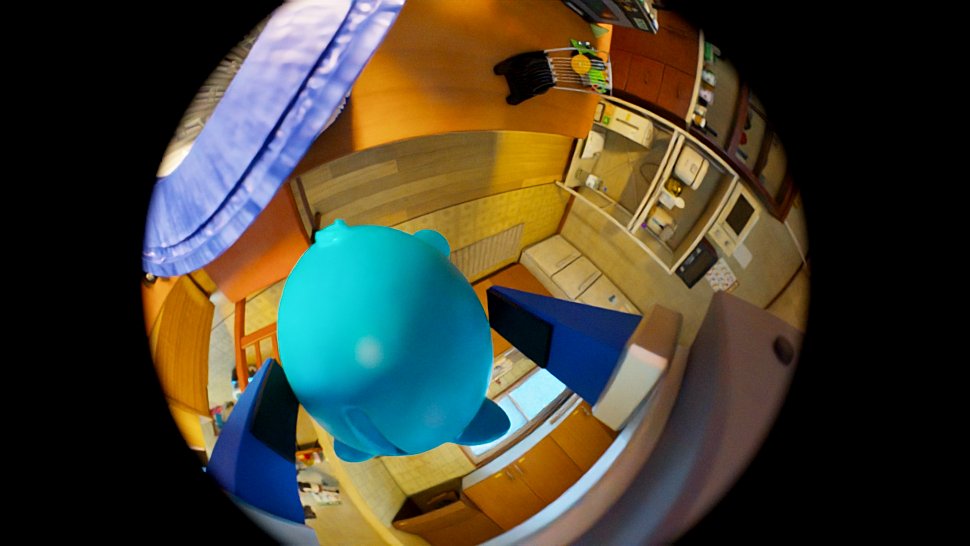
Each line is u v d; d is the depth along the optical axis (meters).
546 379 1.942
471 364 0.050
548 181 1.522
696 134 0.446
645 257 1.432
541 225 2.012
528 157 1.197
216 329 0.415
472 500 0.808
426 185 0.960
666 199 0.899
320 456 0.916
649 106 0.617
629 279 1.681
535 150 1.177
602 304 1.676
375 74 0.104
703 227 0.631
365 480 0.730
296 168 0.126
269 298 0.711
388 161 0.741
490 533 0.553
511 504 0.777
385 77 0.113
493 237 1.649
